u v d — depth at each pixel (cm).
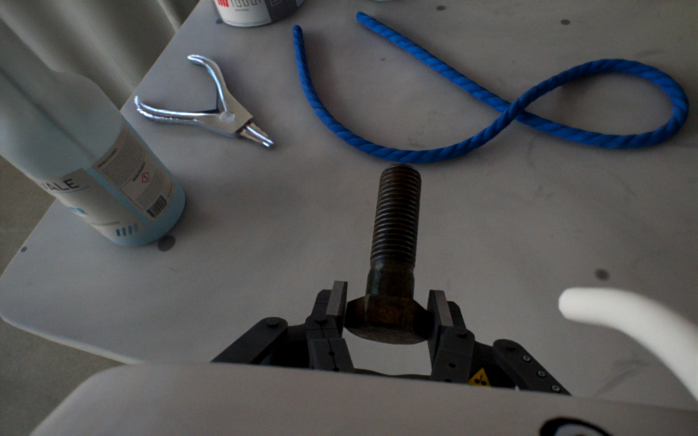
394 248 21.7
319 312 19.5
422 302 28.4
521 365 16.0
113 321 30.9
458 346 16.9
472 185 32.4
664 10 39.0
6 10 111.2
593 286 27.4
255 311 29.7
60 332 31.0
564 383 24.8
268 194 34.7
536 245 29.3
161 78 44.2
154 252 33.4
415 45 39.8
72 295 32.5
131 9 103.2
